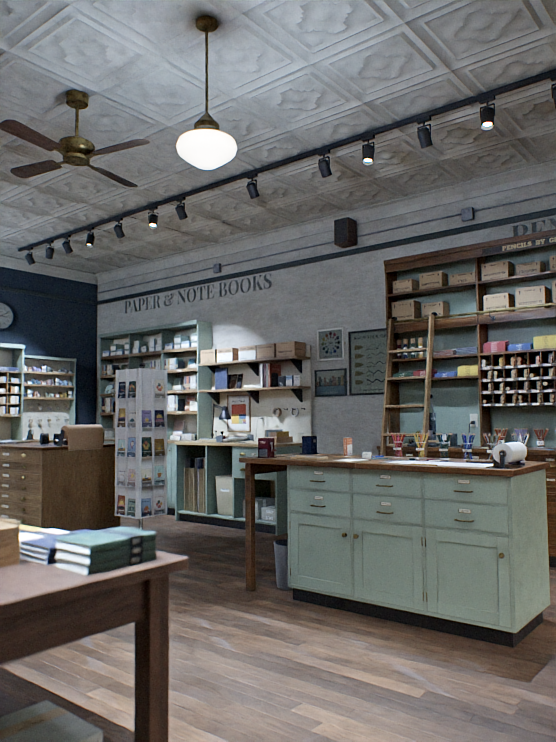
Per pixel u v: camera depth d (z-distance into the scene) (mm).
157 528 6664
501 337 5509
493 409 5525
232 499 6723
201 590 4260
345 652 3118
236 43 3574
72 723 1664
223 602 3979
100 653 3132
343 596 3742
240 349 7148
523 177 5439
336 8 3277
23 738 1588
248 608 3850
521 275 5225
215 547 5665
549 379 5116
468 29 3464
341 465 3764
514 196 5524
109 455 6170
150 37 3499
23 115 4394
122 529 1711
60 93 4111
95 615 1523
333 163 5287
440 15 3323
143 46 3567
